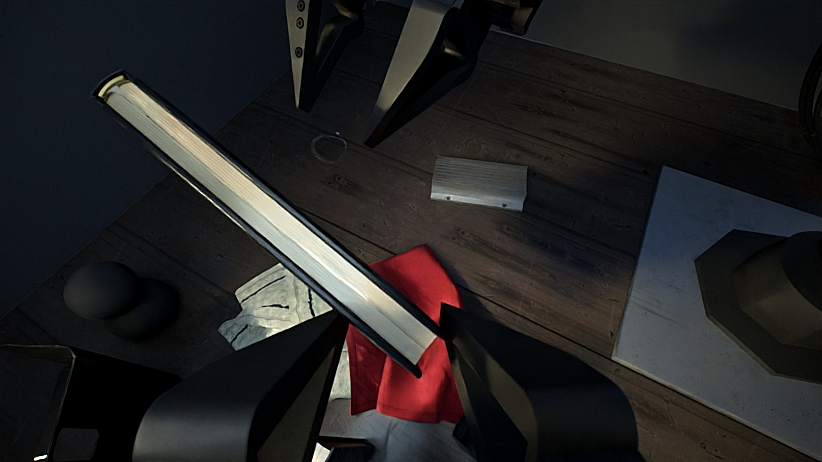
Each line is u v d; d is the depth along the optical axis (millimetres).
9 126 436
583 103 708
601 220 564
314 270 122
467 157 642
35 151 467
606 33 738
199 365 466
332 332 117
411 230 565
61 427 289
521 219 570
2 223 467
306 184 620
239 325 464
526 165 628
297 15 202
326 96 742
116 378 352
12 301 511
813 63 251
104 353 478
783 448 400
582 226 560
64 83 465
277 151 664
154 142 130
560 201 586
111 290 411
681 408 424
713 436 408
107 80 131
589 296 500
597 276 515
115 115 127
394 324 119
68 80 467
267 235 124
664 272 503
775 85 666
